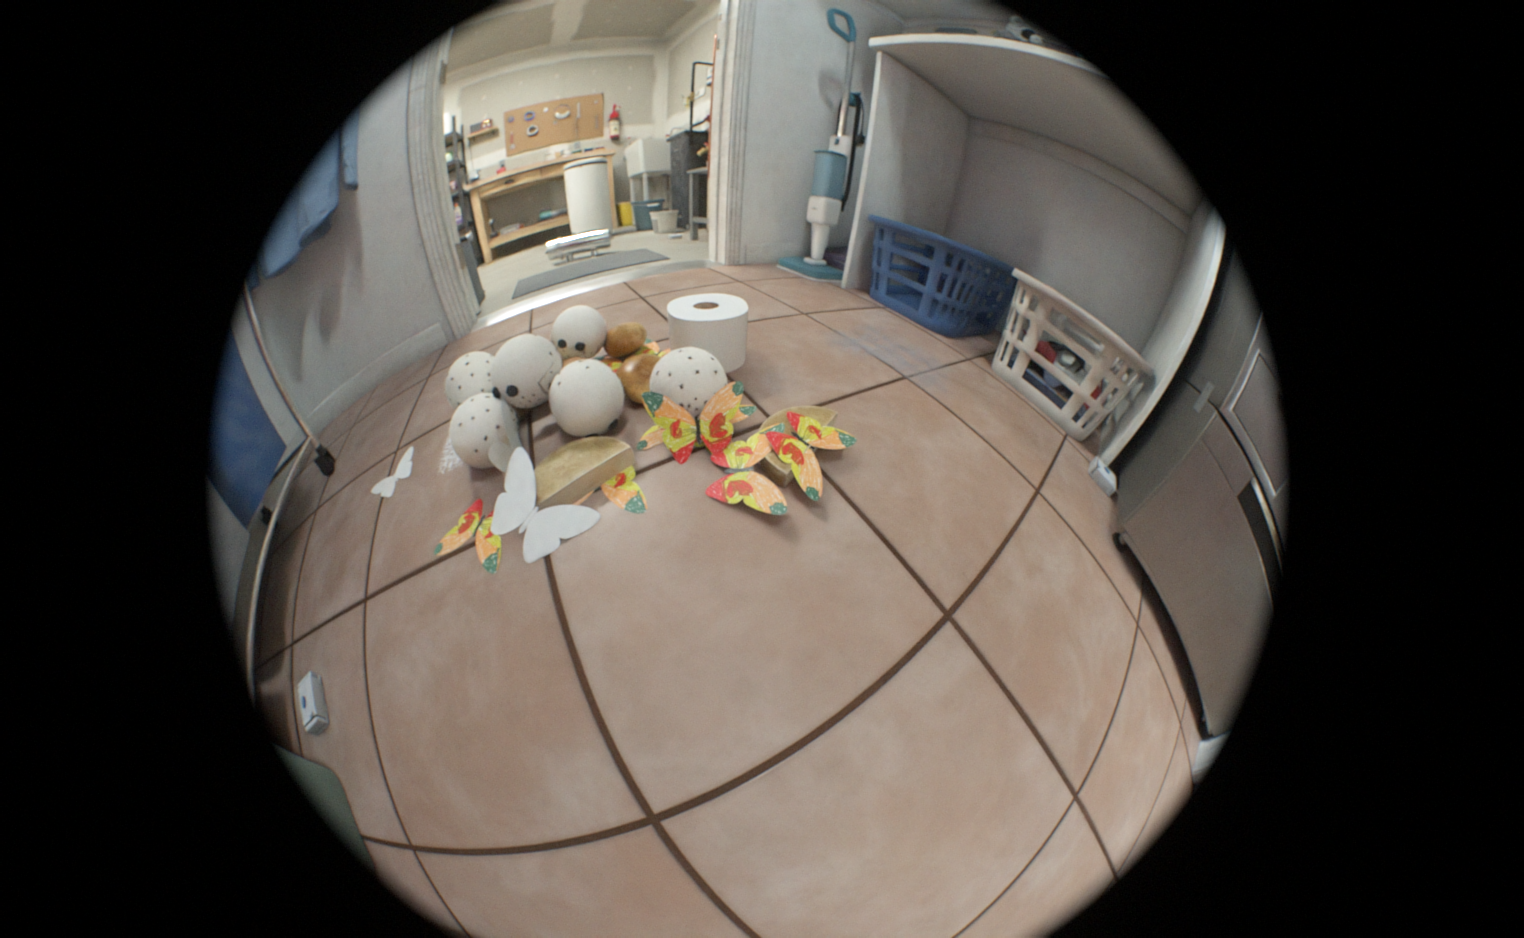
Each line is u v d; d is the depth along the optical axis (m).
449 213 0.457
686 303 0.462
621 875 0.101
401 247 0.348
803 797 0.160
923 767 0.168
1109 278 0.423
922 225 0.826
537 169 1.542
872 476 0.369
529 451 0.369
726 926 0.074
